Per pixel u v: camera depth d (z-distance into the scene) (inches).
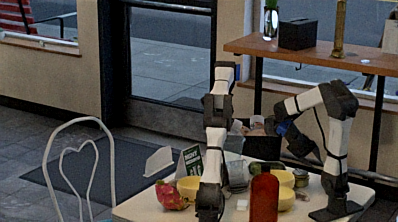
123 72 200.98
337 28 141.02
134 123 203.96
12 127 204.66
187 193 91.05
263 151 146.29
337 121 84.75
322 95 85.18
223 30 171.64
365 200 93.37
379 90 149.82
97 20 192.79
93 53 196.91
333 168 86.98
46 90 211.33
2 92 222.52
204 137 191.49
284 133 92.49
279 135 93.22
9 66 217.39
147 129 201.96
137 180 168.73
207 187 83.41
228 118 86.98
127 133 200.32
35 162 179.34
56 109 210.89
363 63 137.10
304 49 148.18
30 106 216.81
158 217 87.92
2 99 223.08
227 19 170.17
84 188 163.96
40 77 211.21
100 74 197.33
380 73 134.60
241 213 89.25
